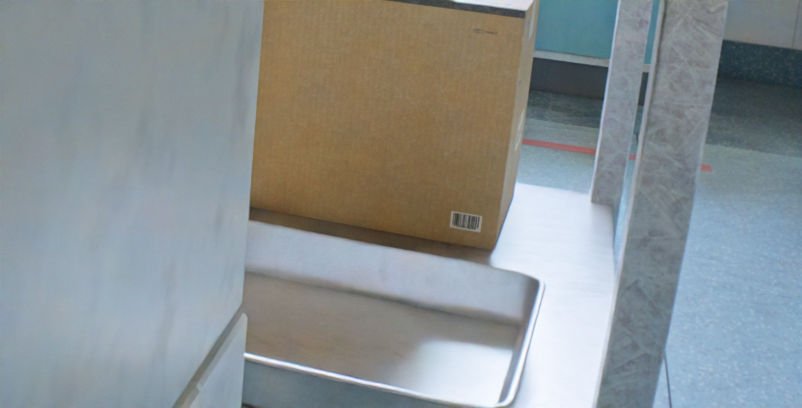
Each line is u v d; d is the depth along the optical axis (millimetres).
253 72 326
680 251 714
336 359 940
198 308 298
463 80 1193
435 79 1202
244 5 305
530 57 1318
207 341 312
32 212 183
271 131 1271
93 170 209
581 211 1372
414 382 909
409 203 1238
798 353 1502
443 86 1201
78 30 193
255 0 317
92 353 220
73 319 208
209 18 273
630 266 725
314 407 827
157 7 233
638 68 1358
